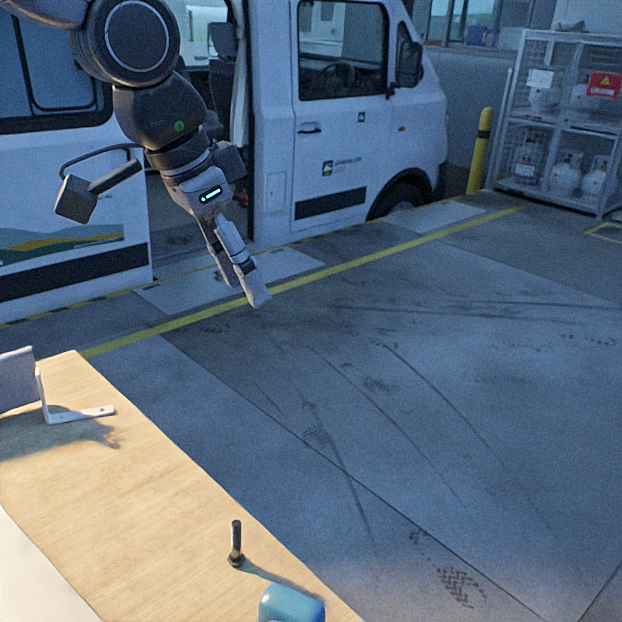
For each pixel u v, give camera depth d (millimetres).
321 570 1638
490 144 5764
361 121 4038
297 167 3794
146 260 3166
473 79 5693
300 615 572
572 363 2695
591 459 2111
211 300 3075
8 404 908
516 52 5402
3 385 890
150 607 644
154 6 352
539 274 3613
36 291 2811
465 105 5835
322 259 3650
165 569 688
